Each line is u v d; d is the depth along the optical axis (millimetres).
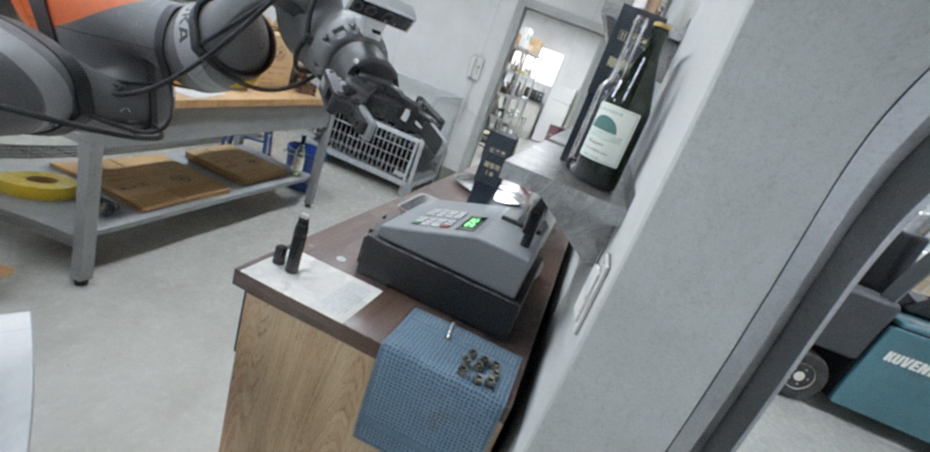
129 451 1510
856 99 477
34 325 1848
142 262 2382
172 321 2090
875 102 474
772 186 517
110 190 2379
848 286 520
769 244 532
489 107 5190
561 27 11842
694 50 862
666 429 620
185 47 668
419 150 4543
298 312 986
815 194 507
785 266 534
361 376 982
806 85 485
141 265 2358
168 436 1590
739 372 576
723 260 551
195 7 656
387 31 5233
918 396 3339
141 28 680
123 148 3509
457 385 918
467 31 5004
